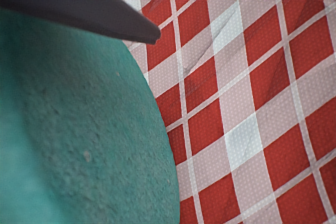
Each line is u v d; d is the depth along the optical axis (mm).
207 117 99
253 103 94
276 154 89
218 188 93
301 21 93
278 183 87
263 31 97
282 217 85
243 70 97
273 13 97
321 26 91
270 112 92
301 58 91
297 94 90
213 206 93
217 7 105
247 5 101
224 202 92
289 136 88
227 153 94
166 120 104
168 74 107
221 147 95
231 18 102
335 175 82
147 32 50
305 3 94
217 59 101
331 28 89
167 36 111
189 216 95
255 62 96
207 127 98
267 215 86
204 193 94
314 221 82
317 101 87
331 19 90
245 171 91
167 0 114
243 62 98
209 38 104
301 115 88
